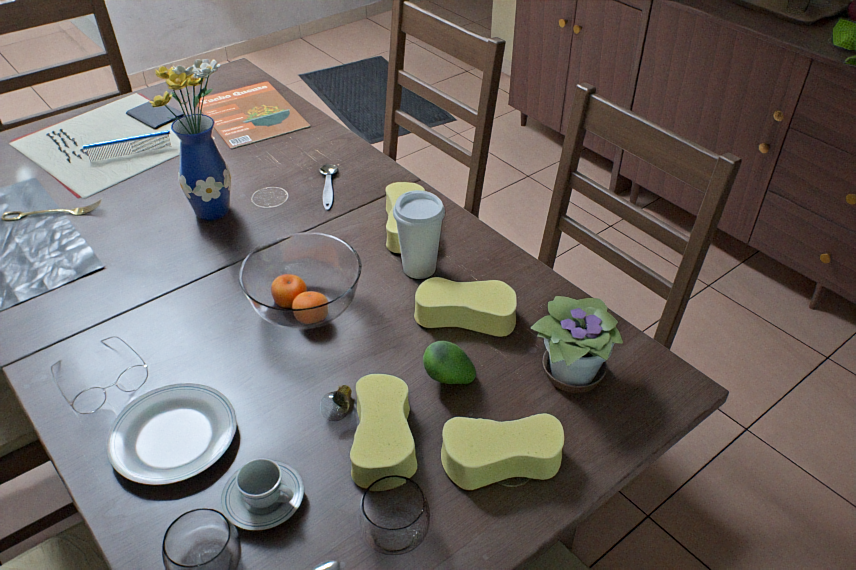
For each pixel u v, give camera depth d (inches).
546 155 126.66
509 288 53.16
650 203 116.66
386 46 158.12
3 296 55.20
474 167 80.31
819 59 81.78
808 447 82.50
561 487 43.54
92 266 57.64
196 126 58.63
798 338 94.95
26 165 68.38
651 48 98.81
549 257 75.45
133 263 58.22
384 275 57.37
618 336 46.68
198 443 45.42
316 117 75.24
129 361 50.61
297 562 39.99
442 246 60.04
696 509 76.67
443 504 42.65
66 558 52.47
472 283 53.54
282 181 66.74
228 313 54.14
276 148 70.84
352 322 53.54
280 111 75.78
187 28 144.38
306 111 76.13
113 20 134.92
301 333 52.69
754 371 90.75
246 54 154.77
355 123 133.41
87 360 50.66
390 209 61.91
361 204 64.24
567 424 46.93
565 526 41.73
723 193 58.11
